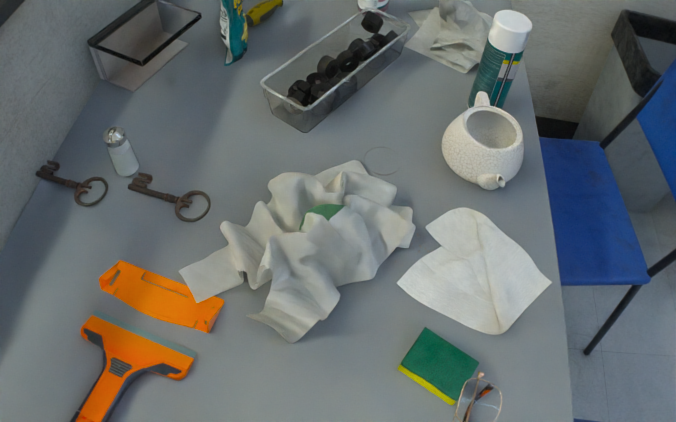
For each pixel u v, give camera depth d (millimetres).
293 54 942
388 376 589
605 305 1466
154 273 652
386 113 856
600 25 1469
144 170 759
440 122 849
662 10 1379
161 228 698
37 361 572
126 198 726
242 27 878
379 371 592
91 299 627
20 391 547
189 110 841
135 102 849
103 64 849
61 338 592
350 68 905
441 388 559
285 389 574
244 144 799
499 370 597
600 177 1168
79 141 790
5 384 550
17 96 681
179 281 651
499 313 627
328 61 868
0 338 584
